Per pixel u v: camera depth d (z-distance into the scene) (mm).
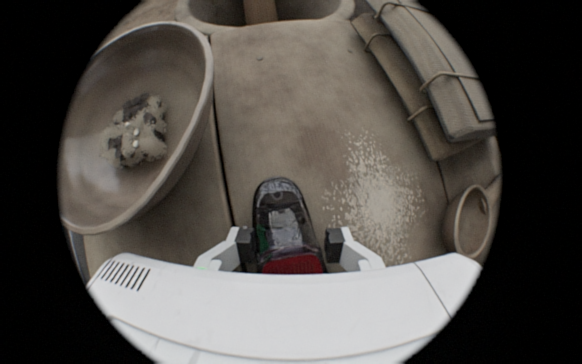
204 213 141
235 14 408
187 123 135
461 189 151
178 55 126
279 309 60
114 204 111
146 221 137
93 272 122
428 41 105
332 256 112
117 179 127
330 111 162
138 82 140
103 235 132
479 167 158
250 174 148
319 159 152
